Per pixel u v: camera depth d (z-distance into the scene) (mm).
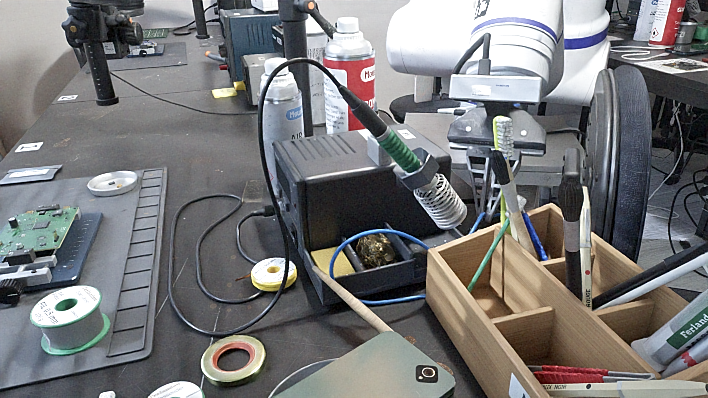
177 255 559
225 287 505
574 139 1364
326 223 511
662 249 1869
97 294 442
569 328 369
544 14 557
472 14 713
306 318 460
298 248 538
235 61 1192
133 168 781
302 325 452
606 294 385
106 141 892
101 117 1018
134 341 435
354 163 514
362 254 498
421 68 762
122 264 540
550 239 471
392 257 488
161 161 803
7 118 2141
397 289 495
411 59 755
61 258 539
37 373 404
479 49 568
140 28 958
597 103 643
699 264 317
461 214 504
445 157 529
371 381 347
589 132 749
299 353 421
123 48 956
